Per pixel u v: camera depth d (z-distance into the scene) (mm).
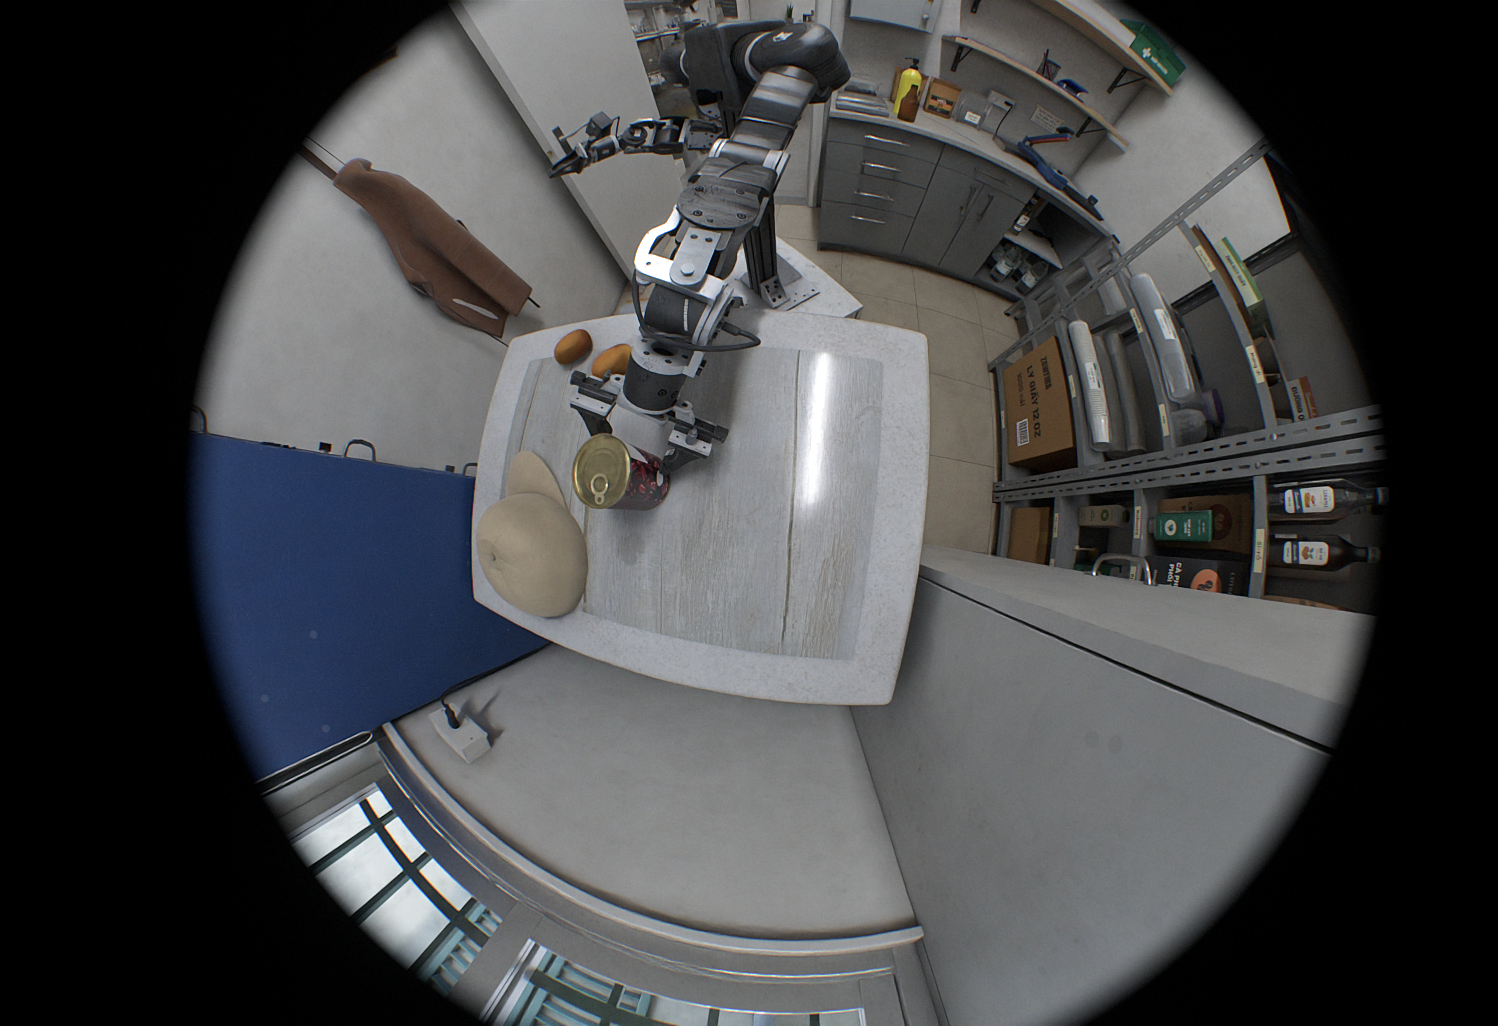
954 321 1262
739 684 362
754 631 363
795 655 360
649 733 455
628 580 367
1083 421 667
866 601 366
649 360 210
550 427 380
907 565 368
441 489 309
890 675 360
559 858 104
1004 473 1133
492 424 386
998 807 119
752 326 386
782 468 372
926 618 383
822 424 374
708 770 391
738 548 368
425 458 434
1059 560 764
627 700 545
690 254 154
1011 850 73
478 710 279
